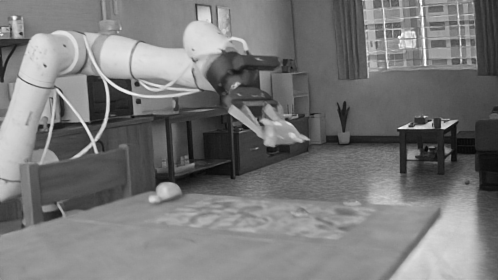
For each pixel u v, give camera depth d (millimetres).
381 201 4661
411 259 3164
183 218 1350
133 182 1754
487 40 7077
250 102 1393
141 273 984
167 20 6345
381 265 900
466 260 3013
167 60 1646
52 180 1530
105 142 3205
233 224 1257
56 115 3073
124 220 1380
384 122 8244
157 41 6213
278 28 8489
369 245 1013
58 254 1133
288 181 5911
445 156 5739
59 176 1548
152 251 1108
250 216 1316
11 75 3281
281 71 8564
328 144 8581
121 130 3305
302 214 1263
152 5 6137
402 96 8020
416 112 7924
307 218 1250
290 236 1126
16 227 2025
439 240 3442
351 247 1016
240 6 7595
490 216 3825
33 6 3388
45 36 1620
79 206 3061
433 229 3695
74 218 1438
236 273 942
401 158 5786
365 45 8146
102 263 1056
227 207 1427
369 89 8314
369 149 7727
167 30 6348
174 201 1554
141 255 1088
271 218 1280
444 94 7632
